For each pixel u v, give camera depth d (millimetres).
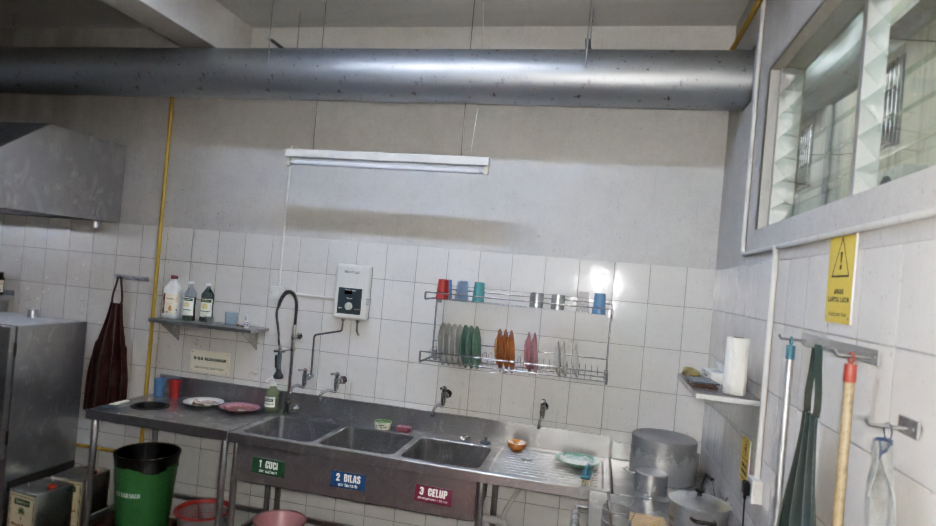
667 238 3534
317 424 3826
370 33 3965
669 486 3129
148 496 3715
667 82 3042
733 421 2383
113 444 4312
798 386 1924
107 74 3765
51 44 4512
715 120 3493
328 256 3991
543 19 3622
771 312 2245
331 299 3979
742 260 2834
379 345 3900
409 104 3895
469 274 3784
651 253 3551
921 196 1270
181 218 4237
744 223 2786
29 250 4510
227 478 4111
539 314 3684
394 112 3916
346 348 3949
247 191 4131
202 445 4158
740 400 2307
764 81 2706
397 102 3534
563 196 3670
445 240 3822
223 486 3462
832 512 1582
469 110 3809
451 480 3148
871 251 1484
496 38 3783
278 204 4078
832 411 1638
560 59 3157
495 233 3754
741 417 2377
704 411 3448
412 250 3868
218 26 3793
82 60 3793
